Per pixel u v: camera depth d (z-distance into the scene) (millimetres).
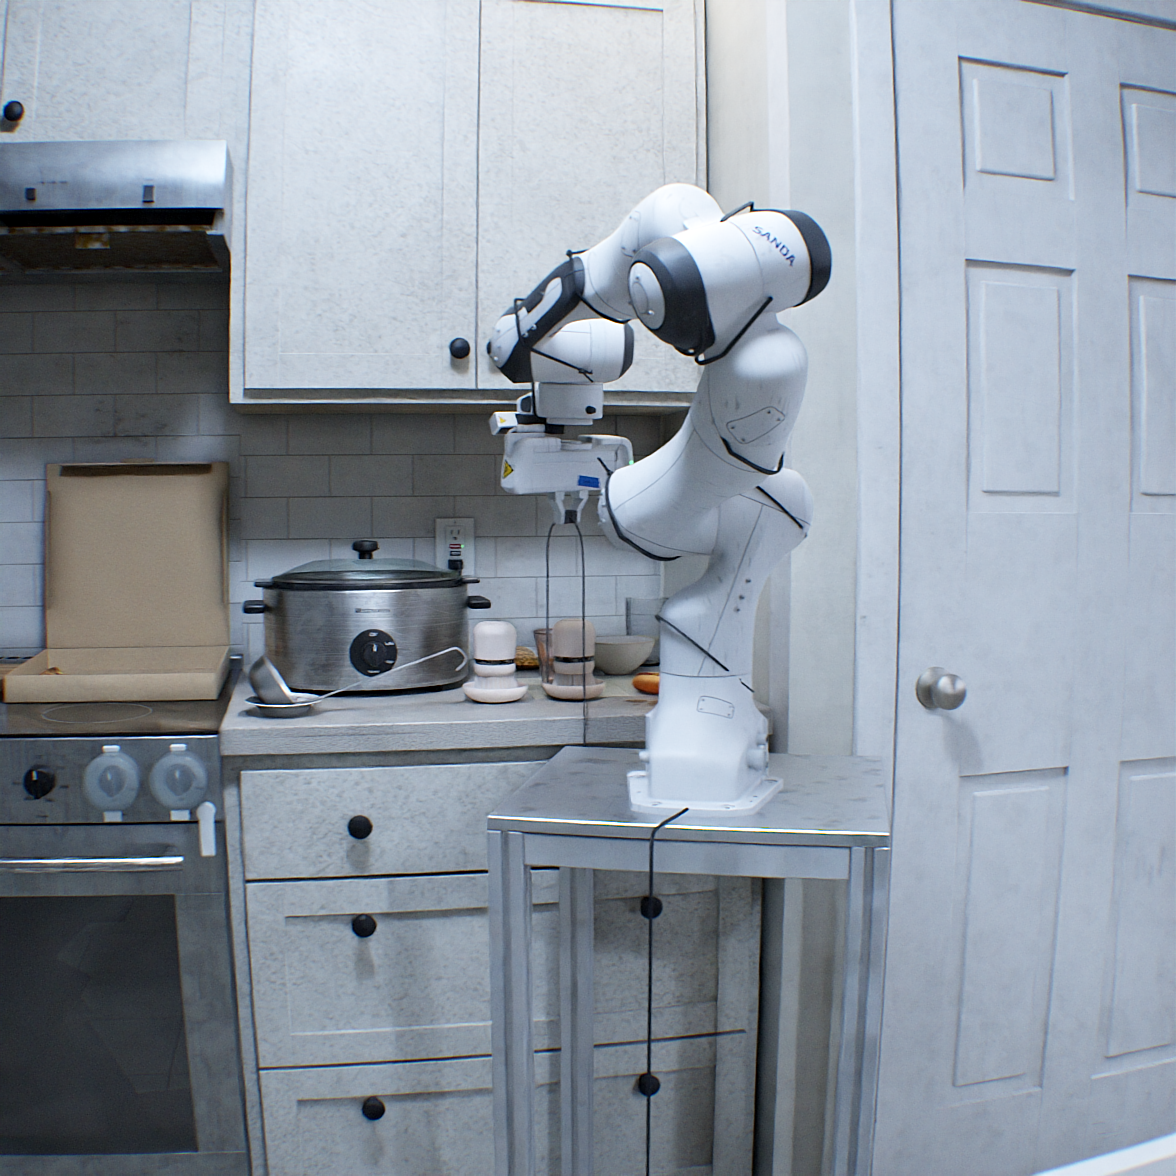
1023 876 1909
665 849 1340
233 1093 1672
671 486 1406
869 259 1764
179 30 1867
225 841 1694
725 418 1288
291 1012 1718
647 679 1939
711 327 1226
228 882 1698
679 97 2047
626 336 1605
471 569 2333
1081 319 1866
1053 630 1887
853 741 1816
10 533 2146
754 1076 1897
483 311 1999
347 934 1730
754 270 1220
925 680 1835
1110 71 1857
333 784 1705
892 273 1773
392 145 1956
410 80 1955
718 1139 1869
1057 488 1878
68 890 1606
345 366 1957
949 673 1845
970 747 1867
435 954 1759
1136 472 1917
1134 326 1902
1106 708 1919
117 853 1619
